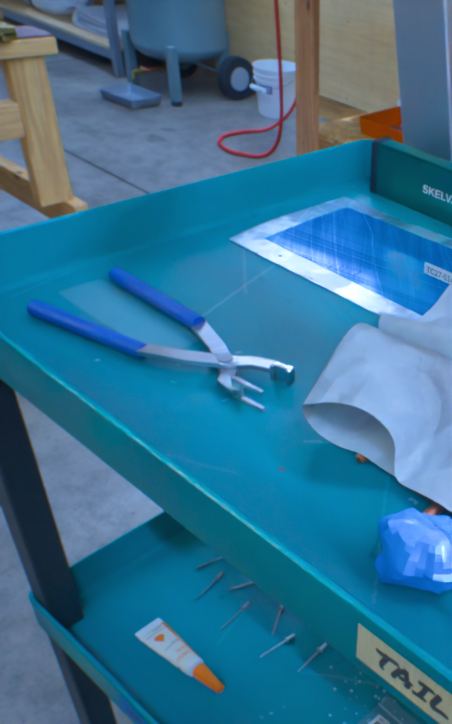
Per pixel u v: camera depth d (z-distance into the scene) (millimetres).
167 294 550
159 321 520
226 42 3589
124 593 736
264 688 673
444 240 678
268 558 329
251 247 621
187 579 758
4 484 574
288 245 628
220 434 432
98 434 390
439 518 368
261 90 3435
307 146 2787
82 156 2901
